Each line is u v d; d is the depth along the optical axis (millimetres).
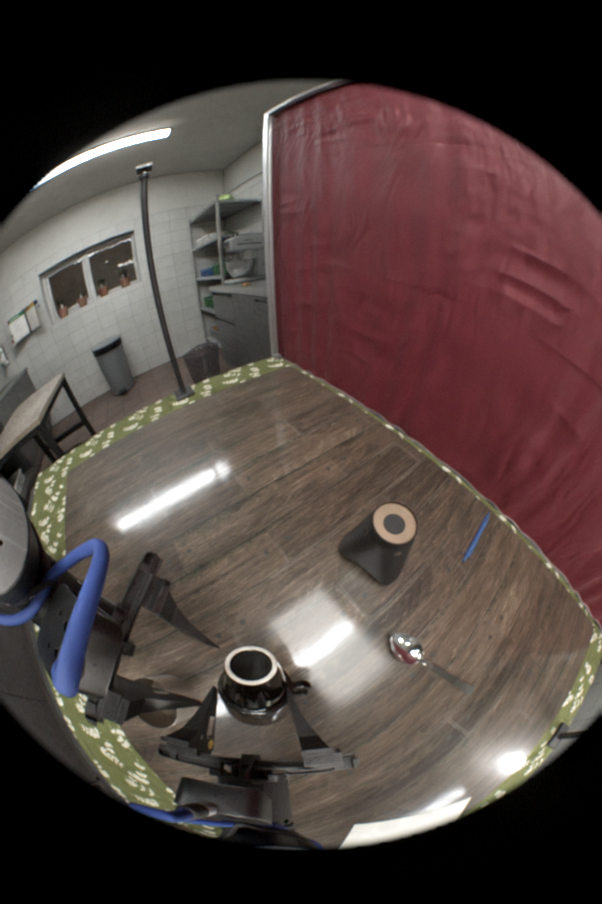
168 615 136
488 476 386
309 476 453
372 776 99
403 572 325
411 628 265
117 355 1812
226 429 545
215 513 396
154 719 131
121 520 372
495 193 87
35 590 57
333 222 346
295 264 513
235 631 267
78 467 462
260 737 158
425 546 352
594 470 180
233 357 1879
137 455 490
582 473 203
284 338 747
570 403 195
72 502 387
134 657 212
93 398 2111
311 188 301
